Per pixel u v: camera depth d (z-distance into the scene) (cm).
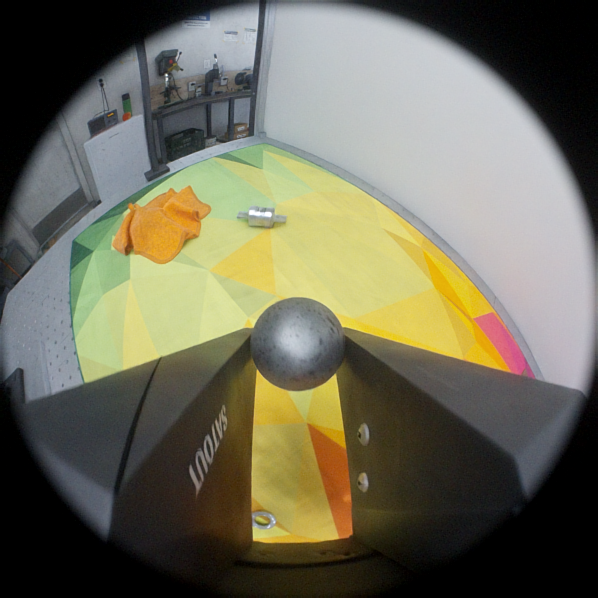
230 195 33.9
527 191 14.6
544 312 19.8
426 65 12.7
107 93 56.1
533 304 22.0
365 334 7.6
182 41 56.9
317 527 12.2
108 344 18.9
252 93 47.2
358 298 25.8
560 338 16.7
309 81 30.2
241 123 169.6
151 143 30.7
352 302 25.4
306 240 29.7
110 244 26.6
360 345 6.0
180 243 26.2
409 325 24.7
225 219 30.5
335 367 7.2
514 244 22.0
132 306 21.9
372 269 28.4
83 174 95.4
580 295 11.3
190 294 23.7
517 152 12.3
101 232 28.0
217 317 22.7
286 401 19.2
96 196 127.4
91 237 27.3
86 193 112.8
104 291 22.2
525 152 11.1
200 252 26.9
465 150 20.5
